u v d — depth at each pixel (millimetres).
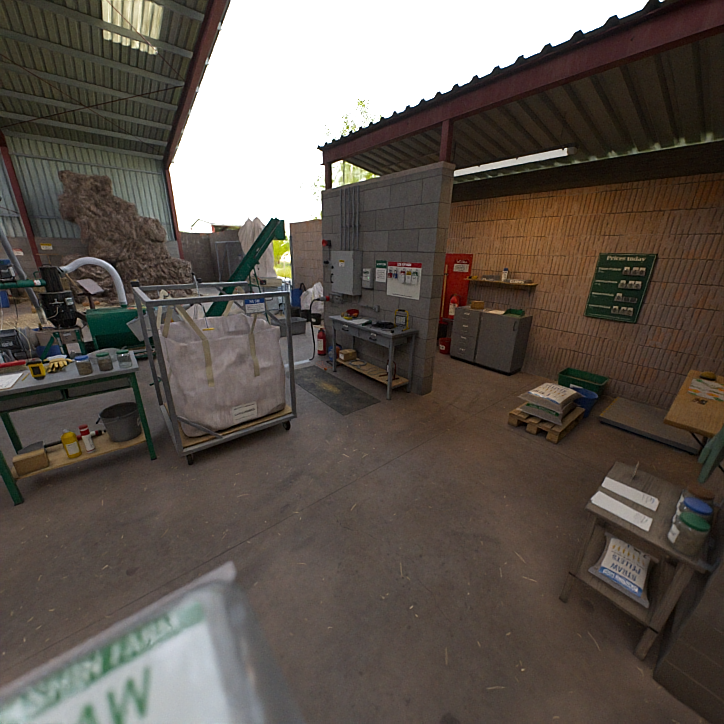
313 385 4182
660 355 3569
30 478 2391
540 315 4504
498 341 4627
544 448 2924
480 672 1334
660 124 2909
